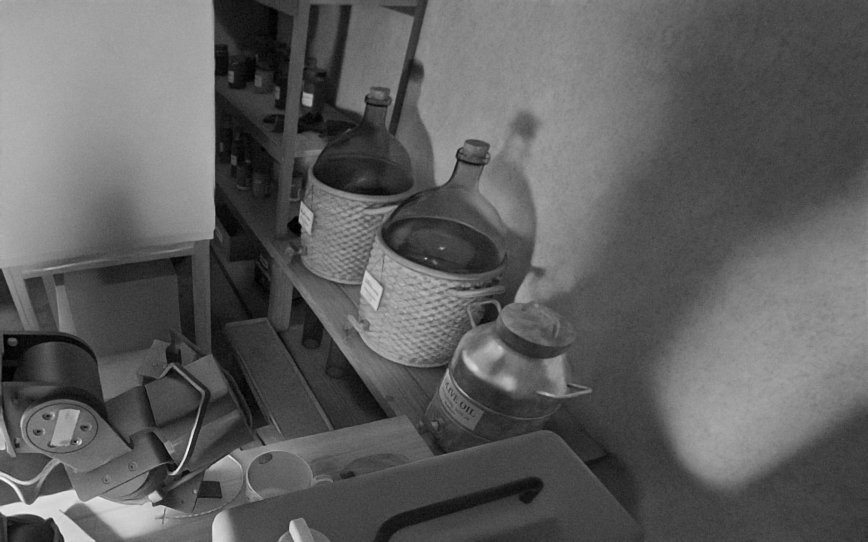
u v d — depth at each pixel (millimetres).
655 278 883
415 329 1120
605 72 863
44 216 1130
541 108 1008
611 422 1051
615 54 837
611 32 832
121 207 1166
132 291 1632
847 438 672
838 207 620
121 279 1605
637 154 852
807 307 681
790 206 669
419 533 308
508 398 875
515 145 1097
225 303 2449
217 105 2292
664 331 893
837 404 674
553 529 312
